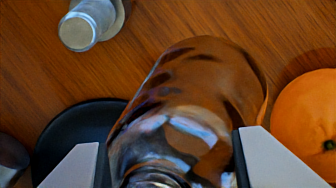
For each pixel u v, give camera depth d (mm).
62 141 492
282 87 477
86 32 413
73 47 416
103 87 490
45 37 485
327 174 441
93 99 490
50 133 495
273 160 206
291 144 439
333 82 437
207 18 471
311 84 438
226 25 471
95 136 484
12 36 487
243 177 205
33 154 501
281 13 465
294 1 462
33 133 503
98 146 228
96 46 483
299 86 443
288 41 469
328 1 460
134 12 475
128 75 486
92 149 224
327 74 442
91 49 484
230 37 472
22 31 486
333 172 439
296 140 436
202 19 471
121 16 455
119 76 487
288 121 439
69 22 413
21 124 502
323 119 427
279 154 209
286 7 464
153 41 478
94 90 491
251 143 217
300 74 474
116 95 490
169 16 473
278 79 476
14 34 487
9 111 501
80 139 487
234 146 220
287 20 466
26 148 506
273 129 450
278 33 468
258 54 473
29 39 487
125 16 457
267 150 212
